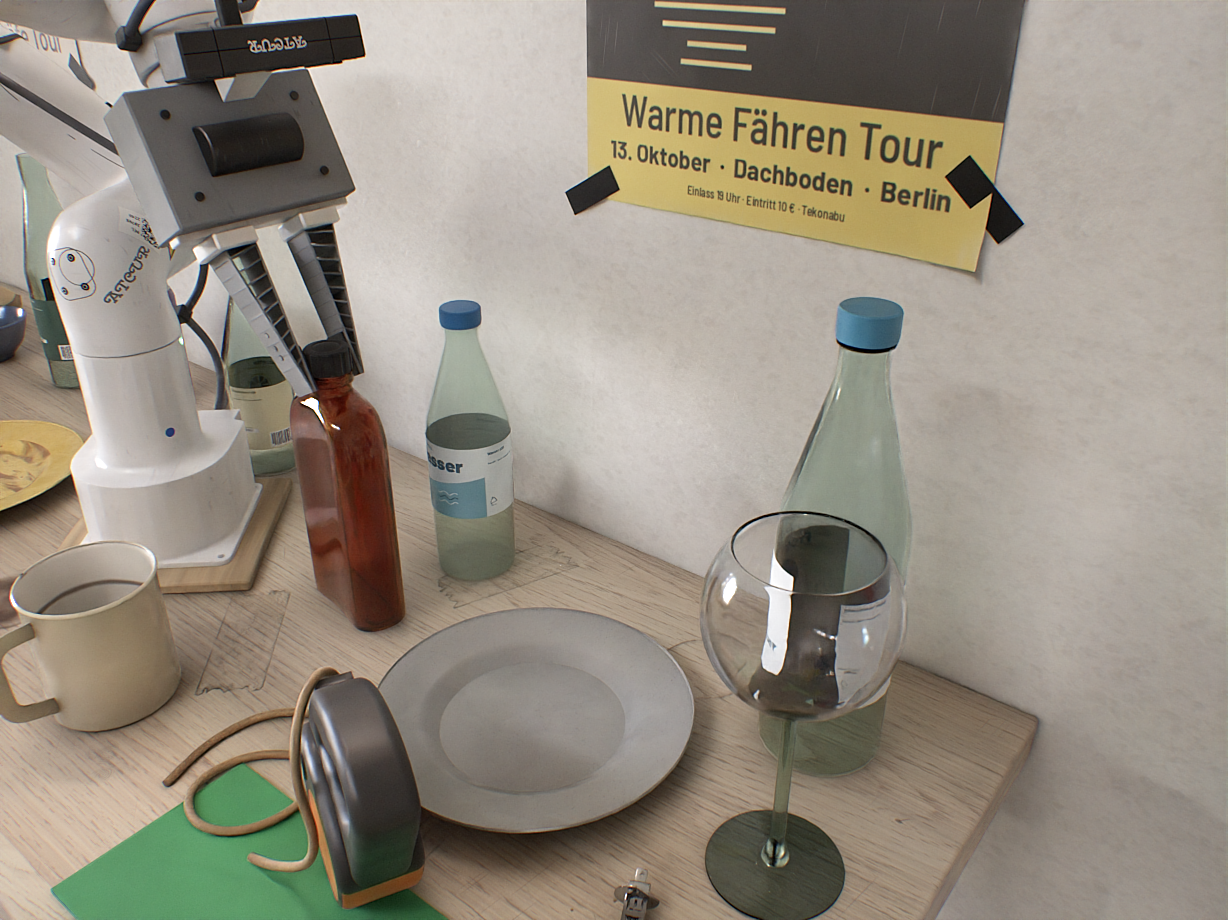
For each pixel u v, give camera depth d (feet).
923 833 1.939
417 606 2.583
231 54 1.922
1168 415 1.846
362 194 3.026
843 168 2.056
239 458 2.842
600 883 1.836
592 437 2.795
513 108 2.543
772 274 2.255
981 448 2.097
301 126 2.282
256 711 2.234
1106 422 1.920
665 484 2.689
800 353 2.285
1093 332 1.875
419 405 3.227
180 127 2.094
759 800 2.013
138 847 1.887
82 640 2.061
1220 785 2.037
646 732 2.110
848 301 1.762
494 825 1.872
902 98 1.931
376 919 1.754
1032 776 2.308
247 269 2.257
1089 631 2.094
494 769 2.058
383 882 1.636
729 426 2.486
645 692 2.221
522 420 2.948
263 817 1.954
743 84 2.125
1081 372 1.915
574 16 2.331
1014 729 2.192
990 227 1.915
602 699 2.246
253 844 1.896
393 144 2.863
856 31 1.938
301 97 2.292
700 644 2.451
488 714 2.202
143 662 2.164
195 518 2.668
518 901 1.801
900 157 1.975
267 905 1.777
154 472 2.616
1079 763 2.221
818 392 2.293
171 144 2.077
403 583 2.673
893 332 1.714
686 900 1.804
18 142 2.709
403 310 3.104
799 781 2.058
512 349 2.866
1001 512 2.121
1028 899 2.442
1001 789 2.084
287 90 2.271
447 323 2.416
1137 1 1.643
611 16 2.263
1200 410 1.809
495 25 2.483
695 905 1.795
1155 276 1.775
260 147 2.162
